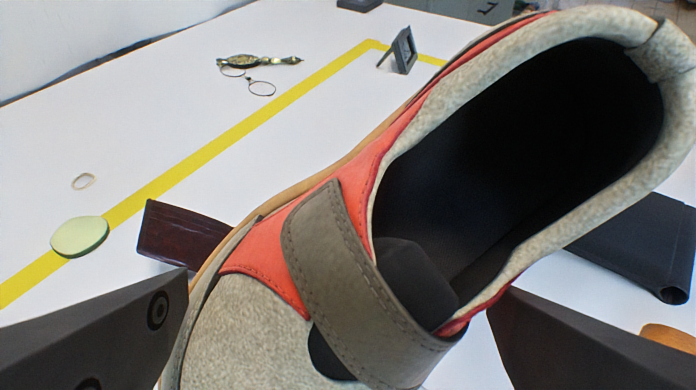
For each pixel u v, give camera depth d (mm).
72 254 315
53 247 320
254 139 438
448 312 74
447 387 250
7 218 351
